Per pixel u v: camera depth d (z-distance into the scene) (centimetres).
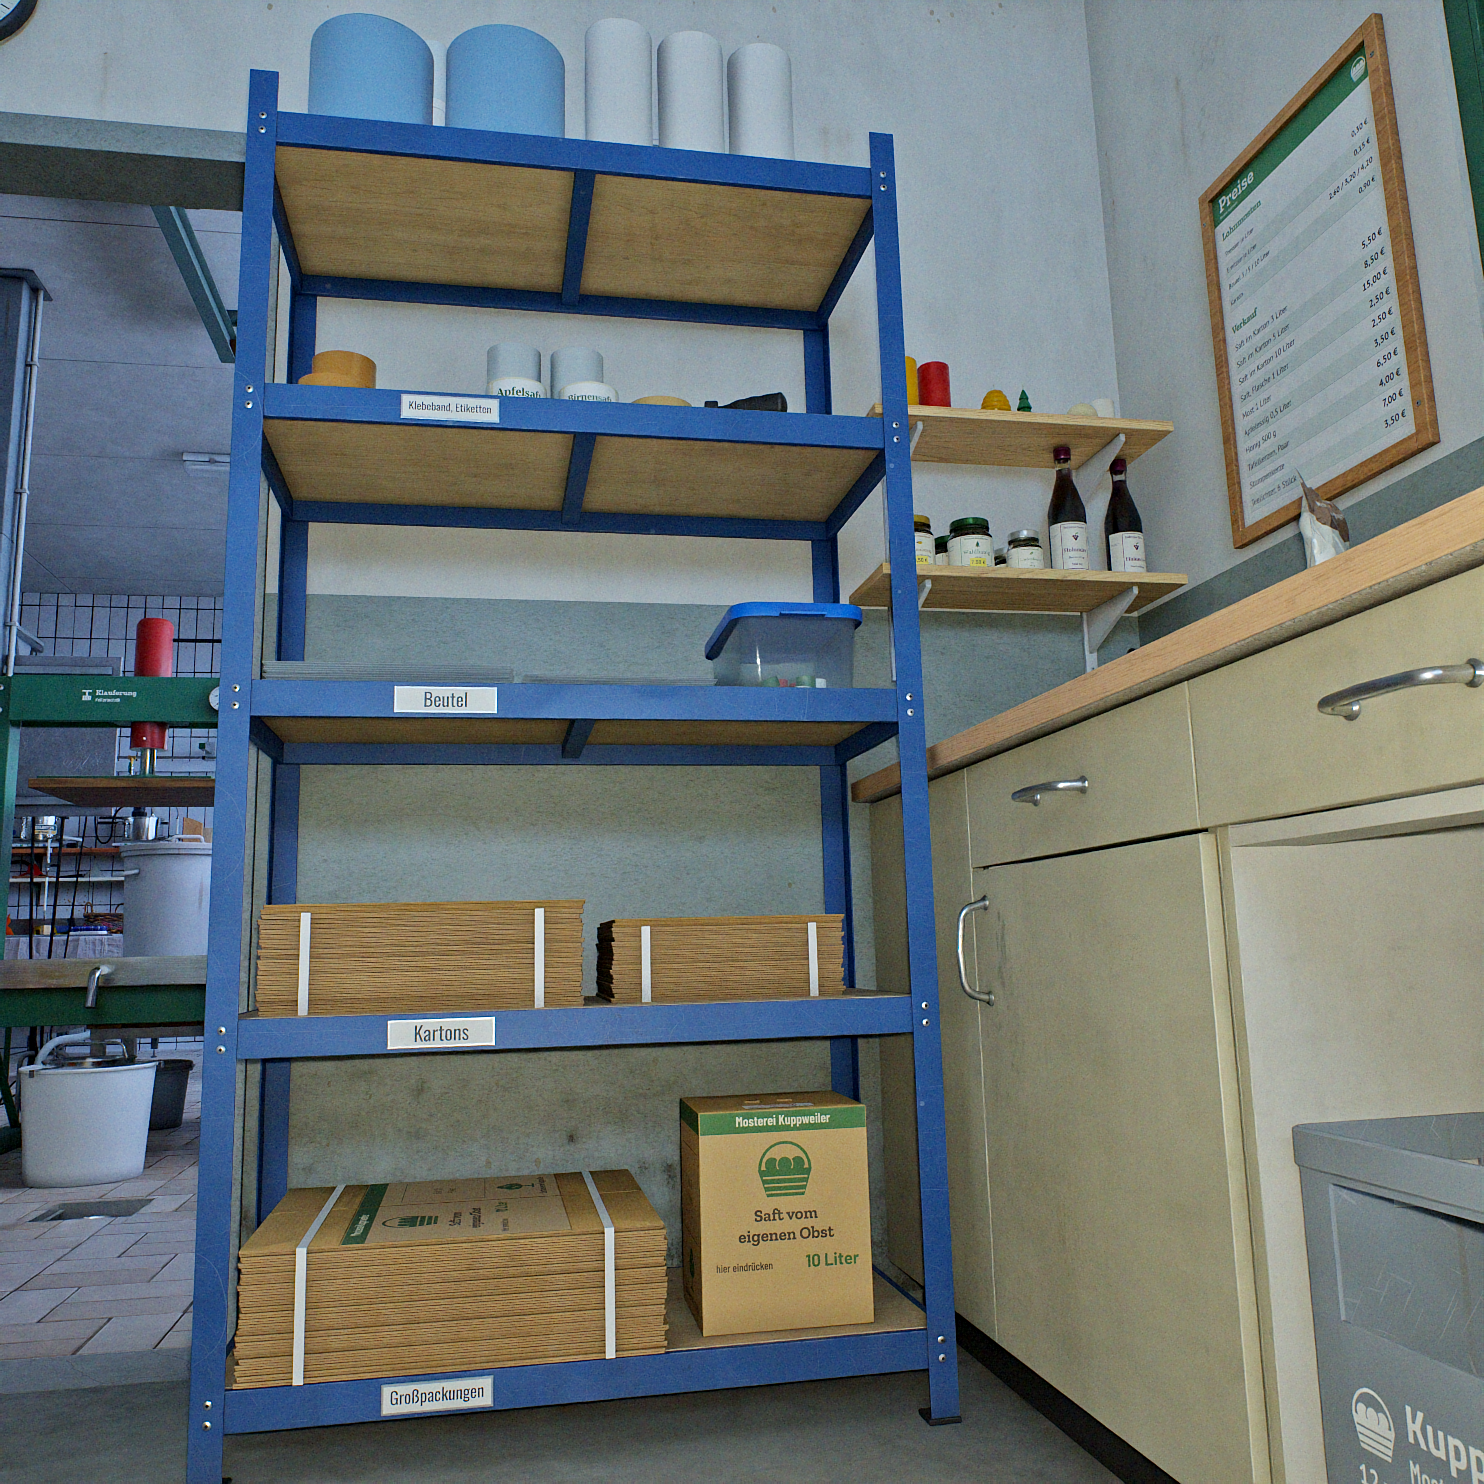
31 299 513.4
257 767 207.0
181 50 226.6
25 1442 166.0
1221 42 216.6
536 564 222.9
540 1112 206.9
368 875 208.1
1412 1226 111.7
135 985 389.4
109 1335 213.5
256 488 168.9
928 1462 153.1
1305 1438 108.9
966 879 177.6
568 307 228.7
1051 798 150.8
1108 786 136.9
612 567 225.5
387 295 222.5
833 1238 171.6
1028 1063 156.6
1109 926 136.4
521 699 171.3
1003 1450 156.0
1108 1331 135.6
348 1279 154.9
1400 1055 117.0
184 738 941.1
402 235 209.0
